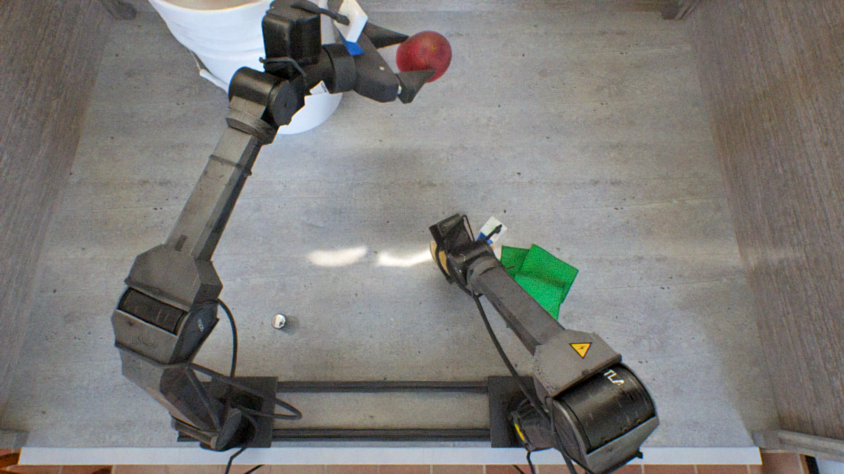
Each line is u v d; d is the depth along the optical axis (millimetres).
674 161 947
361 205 915
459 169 941
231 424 643
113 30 1057
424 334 833
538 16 1070
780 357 783
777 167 790
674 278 867
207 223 439
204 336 468
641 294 857
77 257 880
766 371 812
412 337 831
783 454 1511
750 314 845
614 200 919
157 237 894
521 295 497
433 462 767
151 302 433
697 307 849
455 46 1042
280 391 782
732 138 904
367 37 583
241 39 669
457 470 1496
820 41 704
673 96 999
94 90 1004
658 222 904
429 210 912
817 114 710
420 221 904
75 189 927
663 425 783
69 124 937
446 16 1070
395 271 871
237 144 456
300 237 894
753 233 847
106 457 770
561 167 943
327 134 968
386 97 565
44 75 875
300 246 888
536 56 1033
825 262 696
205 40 670
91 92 1000
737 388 803
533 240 891
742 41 875
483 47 1042
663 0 1043
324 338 831
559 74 1018
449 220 643
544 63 1027
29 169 841
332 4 1054
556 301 844
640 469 1497
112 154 953
